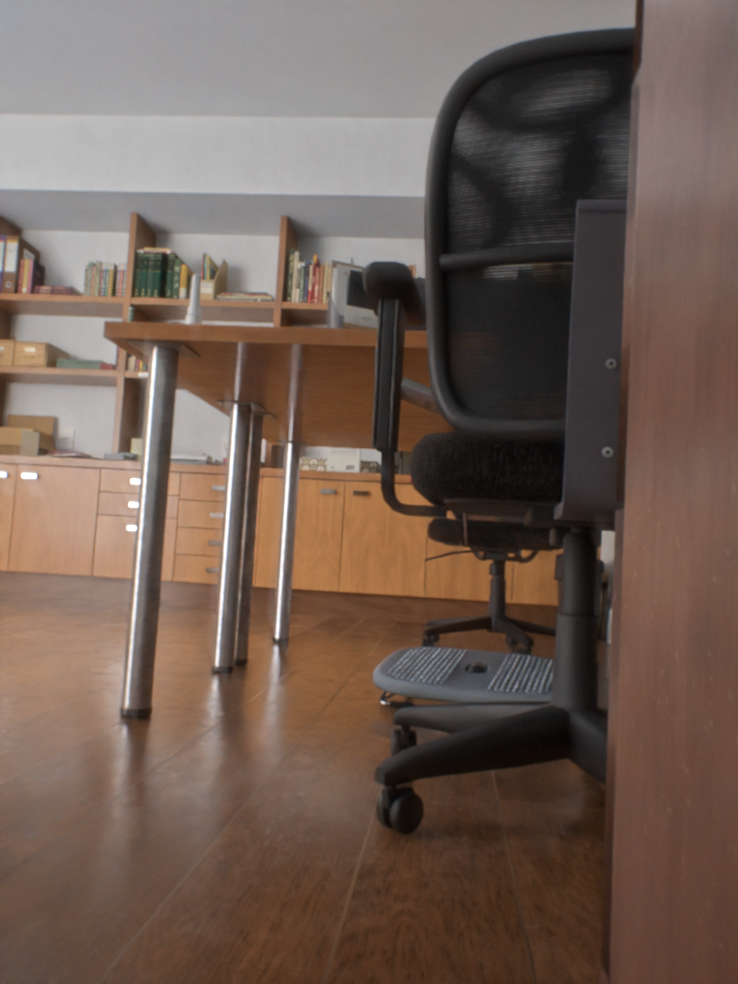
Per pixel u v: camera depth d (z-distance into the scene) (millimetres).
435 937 743
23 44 3900
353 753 1396
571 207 977
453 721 1273
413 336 1528
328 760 1340
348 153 4349
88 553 4341
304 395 2064
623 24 3498
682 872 181
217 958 683
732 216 170
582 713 1122
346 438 2805
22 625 3026
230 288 4959
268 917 763
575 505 946
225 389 2047
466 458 1066
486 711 1236
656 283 233
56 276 5073
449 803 1146
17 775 1161
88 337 5021
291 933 734
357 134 4353
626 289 280
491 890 855
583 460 941
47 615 3448
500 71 996
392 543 4190
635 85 284
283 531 2971
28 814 1004
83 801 1064
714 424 174
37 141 4526
